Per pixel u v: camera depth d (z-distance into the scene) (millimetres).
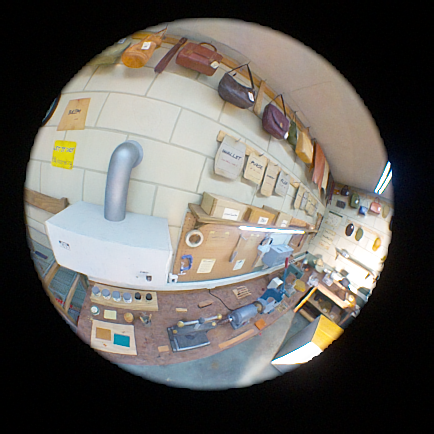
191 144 594
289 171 964
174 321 593
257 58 386
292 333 933
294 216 1242
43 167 228
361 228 1015
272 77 517
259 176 775
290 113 759
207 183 695
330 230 1692
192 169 638
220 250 866
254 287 1167
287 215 799
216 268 919
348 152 734
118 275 340
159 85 412
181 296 853
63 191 354
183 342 399
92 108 305
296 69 328
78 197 415
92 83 227
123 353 197
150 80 379
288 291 1053
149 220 561
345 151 766
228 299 941
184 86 461
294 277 1442
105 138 406
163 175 589
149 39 160
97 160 421
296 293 1070
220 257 891
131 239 367
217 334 554
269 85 620
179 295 857
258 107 596
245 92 474
